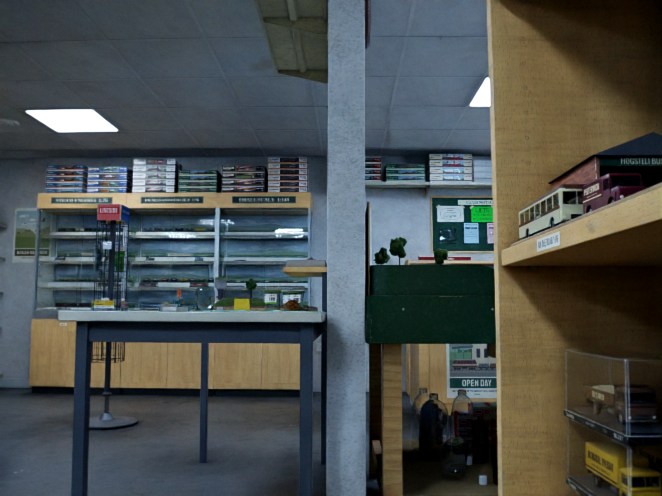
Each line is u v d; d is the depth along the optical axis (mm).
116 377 5570
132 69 3942
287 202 5706
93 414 4516
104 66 3892
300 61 2975
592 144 718
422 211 6103
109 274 4212
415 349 4306
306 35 2731
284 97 4482
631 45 730
